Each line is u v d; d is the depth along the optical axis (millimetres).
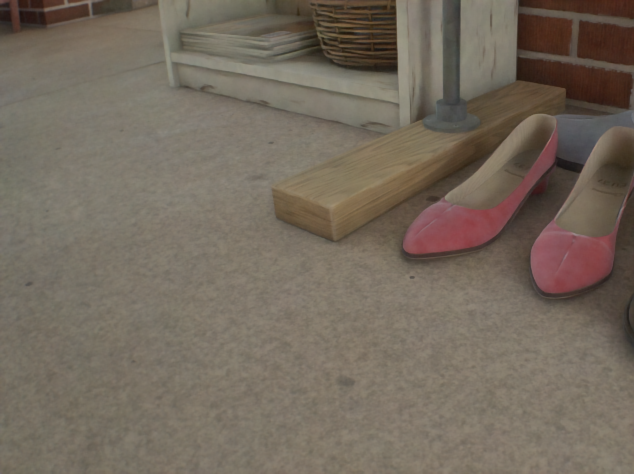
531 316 432
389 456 308
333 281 466
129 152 723
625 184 579
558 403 350
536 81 958
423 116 767
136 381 344
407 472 299
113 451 290
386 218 570
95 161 693
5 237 502
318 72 830
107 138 775
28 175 647
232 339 392
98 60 1317
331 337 402
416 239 494
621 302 450
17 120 866
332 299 444
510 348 398
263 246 513
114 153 719
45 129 817
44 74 1200
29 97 1008
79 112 900
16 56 1459
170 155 714
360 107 801
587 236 486
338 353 387
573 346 401
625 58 863
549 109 856
